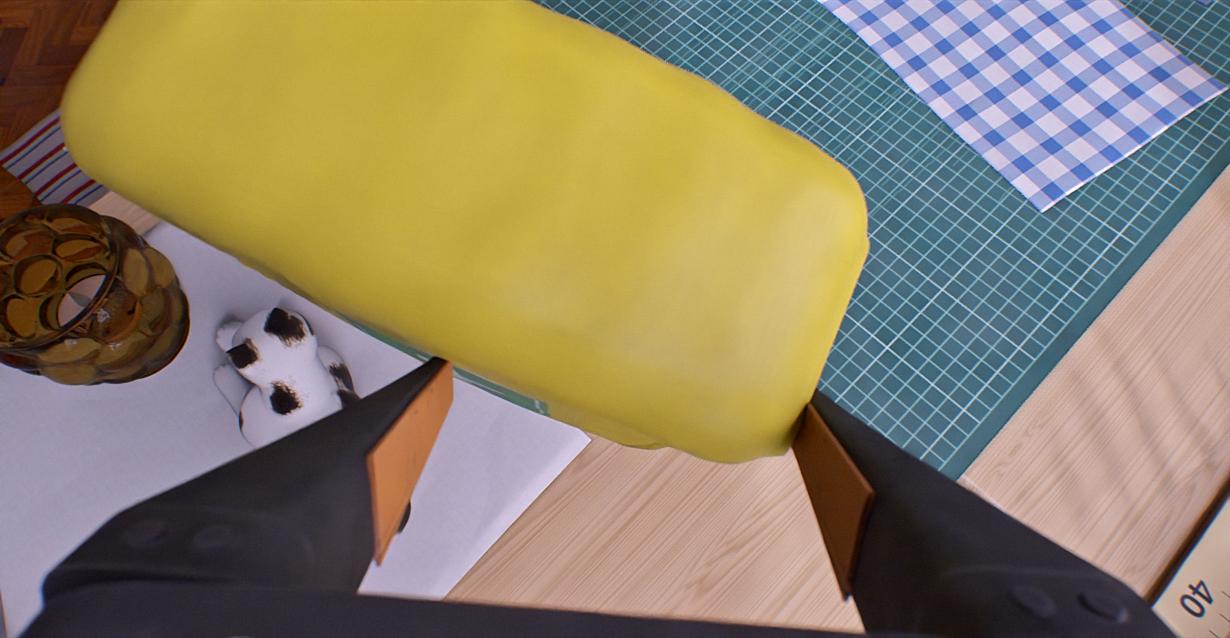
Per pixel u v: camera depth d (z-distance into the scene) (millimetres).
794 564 349
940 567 93
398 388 142
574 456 374
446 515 365
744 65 464
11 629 355
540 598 348
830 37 470
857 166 431
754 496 362
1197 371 375
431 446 152
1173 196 412
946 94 447
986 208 415
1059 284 395
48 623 67
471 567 356
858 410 373
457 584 353
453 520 364
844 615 339
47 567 366
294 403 339
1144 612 85
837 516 126
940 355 383
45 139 1611
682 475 368
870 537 112
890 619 103
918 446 365
